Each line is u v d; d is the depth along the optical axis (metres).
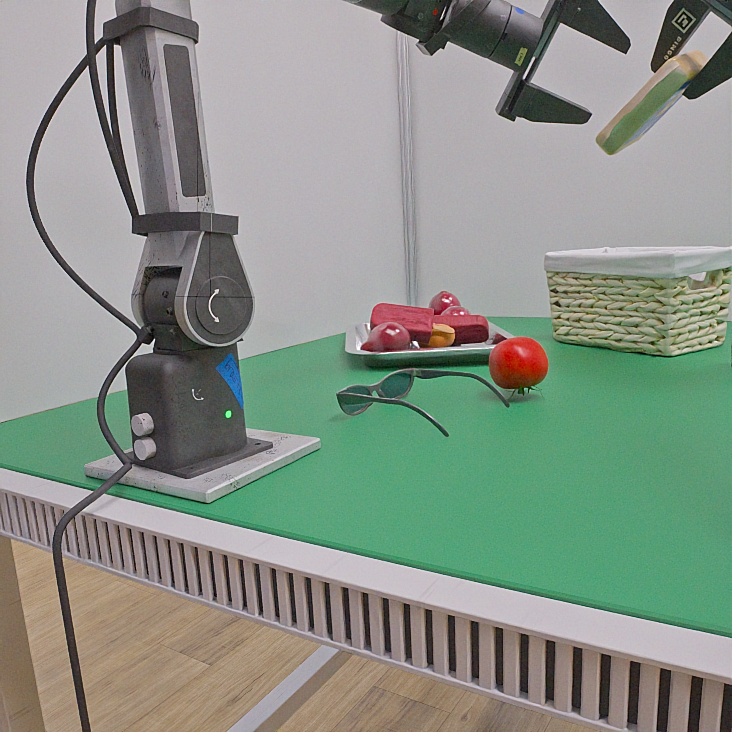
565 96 1.288
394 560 0.378
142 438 0.511
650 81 0.670
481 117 1.382
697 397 0.689
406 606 0.346
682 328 0.907
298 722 1.384
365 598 0.359
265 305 1.107
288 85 1.126
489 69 1.355
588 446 0.552
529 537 0.393
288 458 0.544
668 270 0.869
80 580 2.037
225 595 0.414
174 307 0.498
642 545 0.374
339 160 1.268
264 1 1.061
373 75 1.356
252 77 1.048
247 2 1.028
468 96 1.388
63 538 0.498
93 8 0.453
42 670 1.590
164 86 0.476
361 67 1.316
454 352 0.921
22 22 0.722
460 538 0.397
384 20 0.678
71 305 0.799
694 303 0.915
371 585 0.354
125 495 0.496
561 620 0.312
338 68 1.249
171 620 1.795
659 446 0.542
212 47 0.971
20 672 0.708
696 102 1.174
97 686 1.525
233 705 1.445
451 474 0.505
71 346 0.802
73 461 0.580
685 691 0.275
